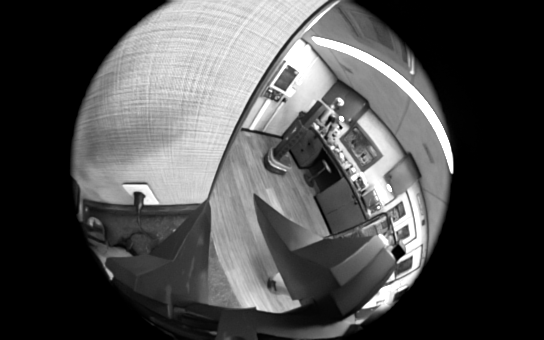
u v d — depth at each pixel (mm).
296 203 1962
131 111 64
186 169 189
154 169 152
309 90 1973
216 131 149
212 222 1141
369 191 1377
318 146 2153
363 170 1818
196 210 66
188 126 124
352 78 1169
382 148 1446
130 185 136
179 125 116
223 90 105
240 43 65
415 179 683
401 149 1071
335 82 1850
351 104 1663
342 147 2213
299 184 2324
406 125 587
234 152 1938
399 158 1125
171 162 159
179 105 96
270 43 71
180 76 71
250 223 1360
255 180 1814
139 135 93
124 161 101
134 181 144
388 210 1276
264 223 65
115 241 105
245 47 70
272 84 1601
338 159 1835
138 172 135
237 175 1699
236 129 158
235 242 1127
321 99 2232
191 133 135
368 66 536
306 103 2274
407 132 642
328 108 1272
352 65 806
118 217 163
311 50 1178
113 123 53
